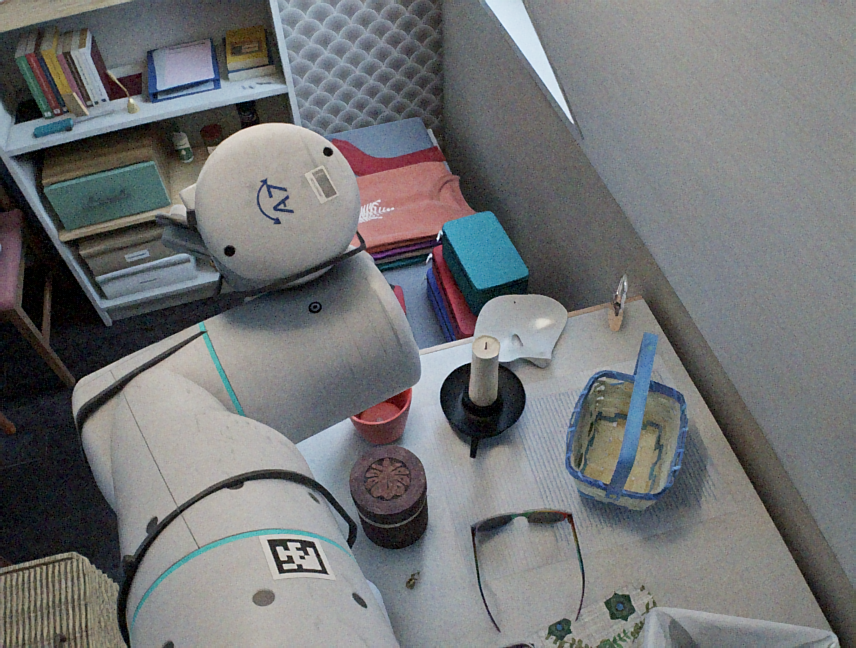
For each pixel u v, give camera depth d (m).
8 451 2.056
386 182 1.932
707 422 1.107
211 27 1.914
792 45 0.304
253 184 0.397
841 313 0.431
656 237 1.056
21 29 1.734
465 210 1.878
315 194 0.406
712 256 0.733
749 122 0.415
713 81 0.437
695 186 0.641
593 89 0.886
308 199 0.405
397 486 0.903
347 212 0.413
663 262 1.126
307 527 0.291
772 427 0.907
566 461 0.956
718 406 1.125
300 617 0.239
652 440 1.076
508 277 1.490
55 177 1.863
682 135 0.587
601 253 1.435
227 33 1.907
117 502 0.340
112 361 2.252
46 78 1.697
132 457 0.342
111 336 2.313
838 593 0.908
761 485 1.049
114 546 1.882
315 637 0.232
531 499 1.036
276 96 2.162
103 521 1.926
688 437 1.092
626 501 0.963
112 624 1.304
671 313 1.207
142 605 0.264
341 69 2.183
